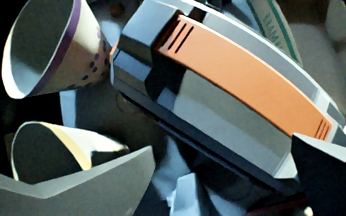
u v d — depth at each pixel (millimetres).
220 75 68
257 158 83
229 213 225
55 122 1093
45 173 169
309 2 194
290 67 79
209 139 89
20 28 139
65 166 208
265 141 82
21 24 137
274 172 80
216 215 228
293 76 79
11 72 139
